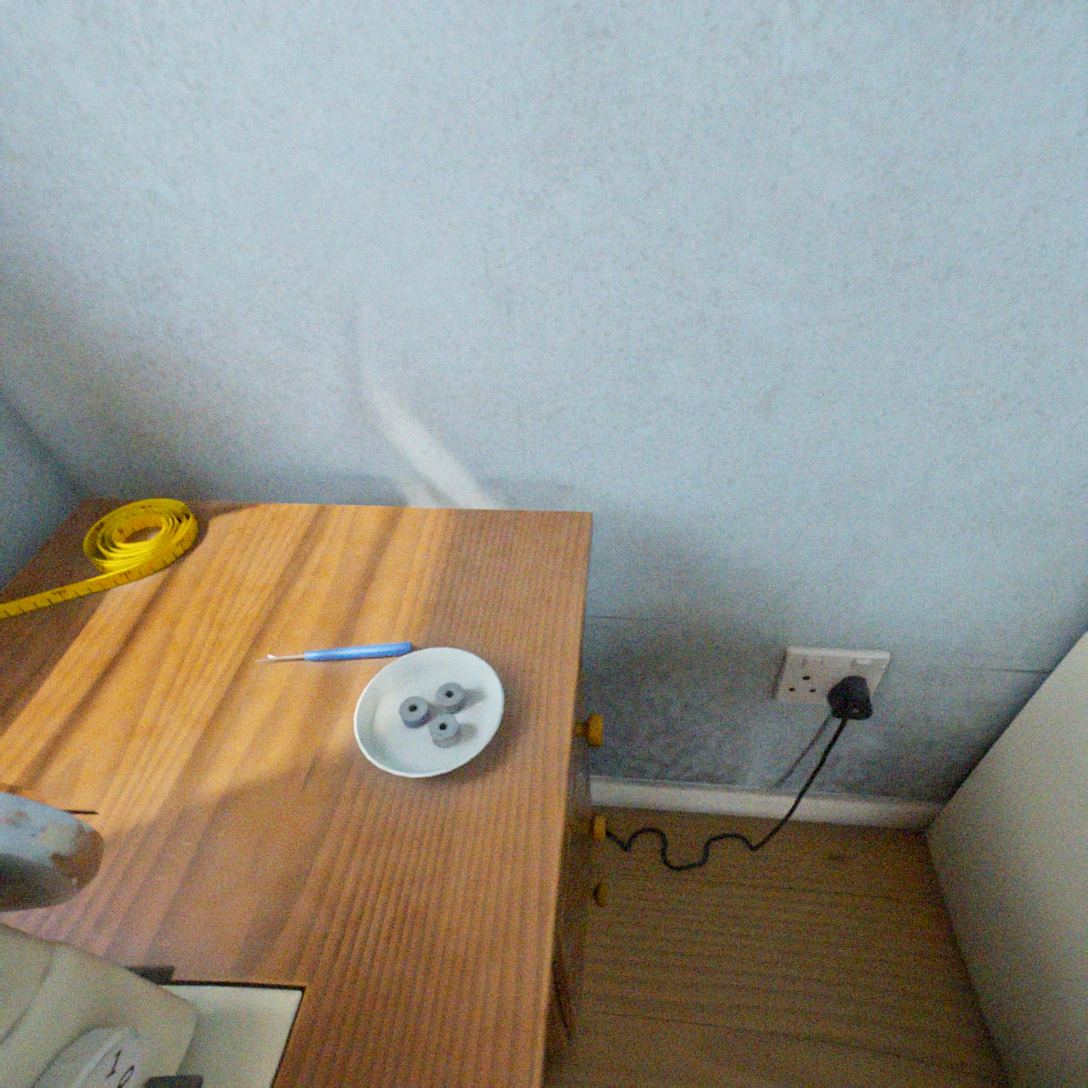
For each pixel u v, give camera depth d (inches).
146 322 24.69
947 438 25.02
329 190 20.83
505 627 22.52
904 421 24.67
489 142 19.48
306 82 18.92
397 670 21.01
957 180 19.15
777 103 18.22
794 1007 40.29
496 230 21.17
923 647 33.66
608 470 27.48
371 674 21.57
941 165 18.93
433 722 19.60
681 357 23.62
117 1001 12.93
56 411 28.04
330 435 27.55
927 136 18.50
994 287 21.09
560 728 19.91
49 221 22.49
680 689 38.36
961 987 40.79
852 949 42.08
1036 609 31.01
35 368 26.62
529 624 22.55
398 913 16.83
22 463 28.49
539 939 16.27
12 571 28.20
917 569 29.90
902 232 20.18
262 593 24.15
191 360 25.65
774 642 34.50
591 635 35.55
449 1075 14.70
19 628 23.68
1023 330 21.96
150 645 22.86
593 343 23.54
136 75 19.37
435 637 22.41
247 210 21.50
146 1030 13.74
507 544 25.14
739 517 28.66
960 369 23.07
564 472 27.76
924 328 22.17
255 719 20.73
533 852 17.61
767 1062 38.75
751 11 17.01
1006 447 25.08
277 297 23.49
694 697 38.80
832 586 31.16
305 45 18.36
